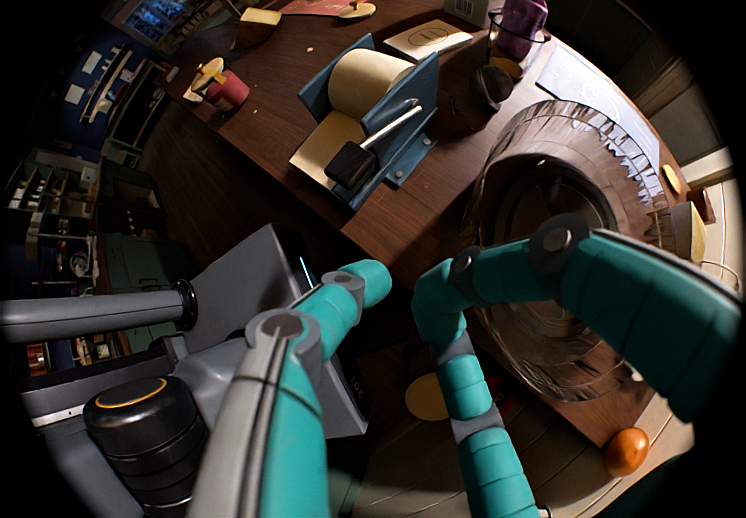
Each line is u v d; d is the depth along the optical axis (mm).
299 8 296
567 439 262
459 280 65
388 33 244
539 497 187
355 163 140
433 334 78
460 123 222
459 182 223
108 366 137
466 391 63
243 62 319
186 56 442
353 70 144
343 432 222
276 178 274
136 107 1697
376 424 1152
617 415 143
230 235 1415
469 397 61
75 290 533
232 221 1414
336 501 621
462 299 69
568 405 178
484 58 211
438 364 74
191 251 1532
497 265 52
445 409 711
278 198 1324
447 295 72
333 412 225
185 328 280
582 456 188
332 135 192
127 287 738
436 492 445
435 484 486
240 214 1397
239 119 301
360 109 167
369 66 139
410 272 233
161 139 1885
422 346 1087
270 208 1336
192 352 285
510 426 473
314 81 152
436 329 77
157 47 1905
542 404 429
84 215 898
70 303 82
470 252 68
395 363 1140
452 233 224
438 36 213
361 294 73
